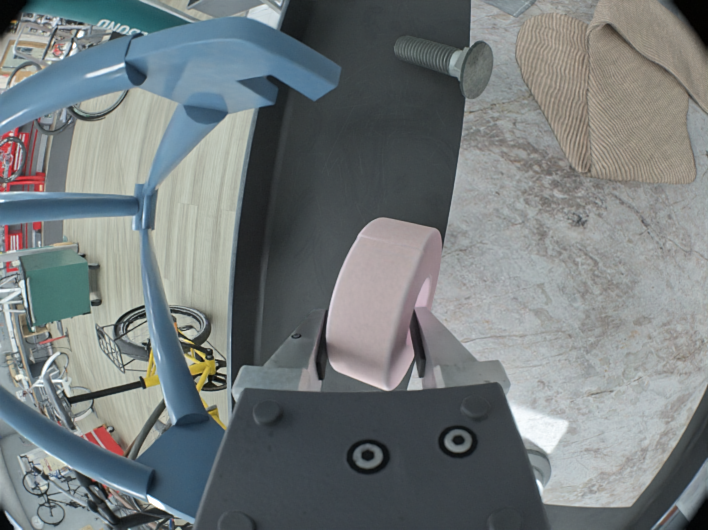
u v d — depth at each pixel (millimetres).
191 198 1428
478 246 145
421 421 55
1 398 53
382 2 142
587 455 126
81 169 2220
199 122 86
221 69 54
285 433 54
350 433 54
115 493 782
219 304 1424
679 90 71
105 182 1912
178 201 1477
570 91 108
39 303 1497
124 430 2517
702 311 87
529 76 116
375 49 150
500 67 124
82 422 3961
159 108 1512
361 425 55
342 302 103
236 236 171
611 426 119
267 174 181
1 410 50
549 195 127
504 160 134
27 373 3268
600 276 120
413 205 156
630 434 112
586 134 110
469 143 139
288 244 190
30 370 3554
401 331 101
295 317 195
